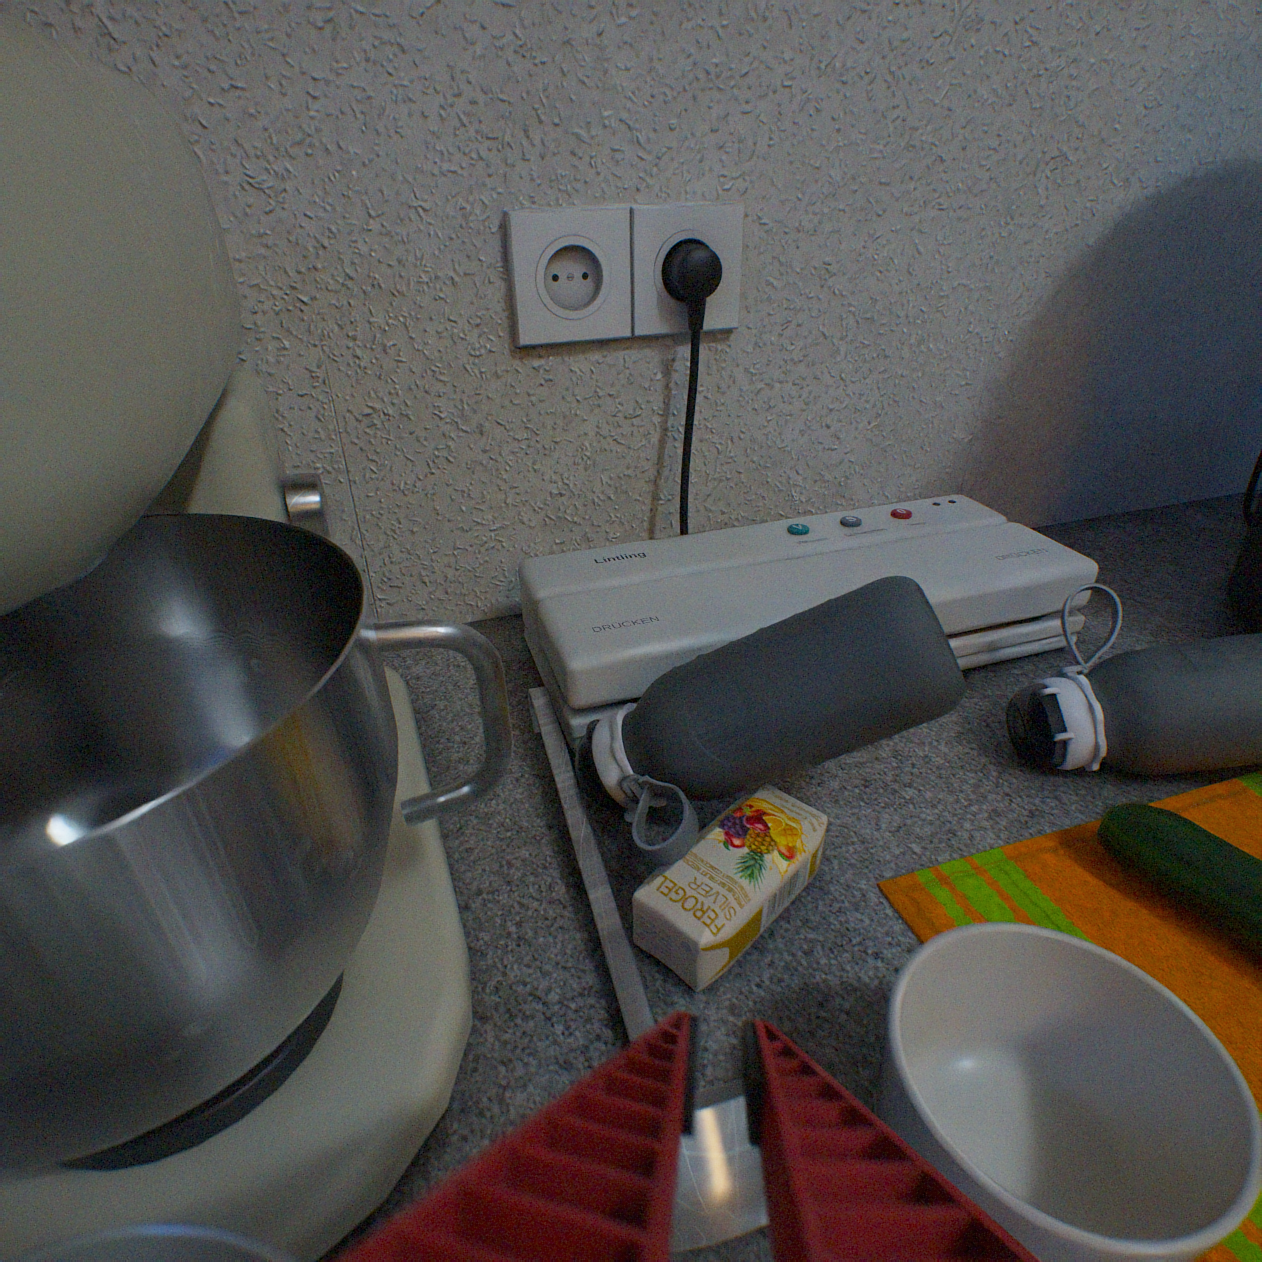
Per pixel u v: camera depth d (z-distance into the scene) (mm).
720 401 594
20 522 134
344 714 206
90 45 392
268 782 180
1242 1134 209
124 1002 167
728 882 334
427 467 552
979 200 575
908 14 498
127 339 168
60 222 145
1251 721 396
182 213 242
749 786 378
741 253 532
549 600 493
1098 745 418
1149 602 620
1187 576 657
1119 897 367
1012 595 508
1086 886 374
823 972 341
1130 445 741
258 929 187
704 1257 250
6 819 304
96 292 155
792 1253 73
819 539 563
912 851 400
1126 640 571
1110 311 658
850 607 343
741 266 538
